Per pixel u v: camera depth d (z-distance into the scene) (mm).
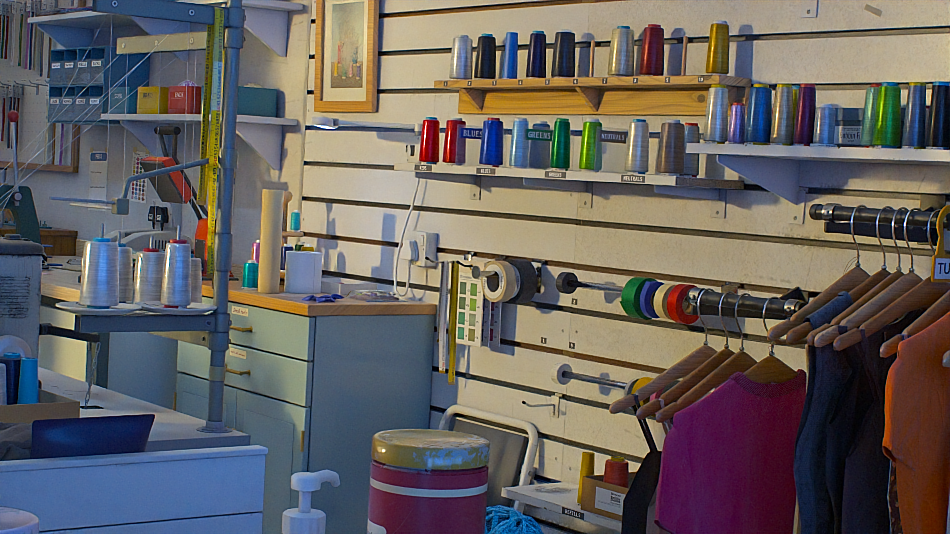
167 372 4530
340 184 4471
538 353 3793
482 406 3959
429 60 4147
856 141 2899
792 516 2911
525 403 3683
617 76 3489
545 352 3774
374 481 1103
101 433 1833
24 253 2900
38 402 2608
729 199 3317
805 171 3158
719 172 3340
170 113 4911
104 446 1834
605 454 3606
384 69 4308
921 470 2404
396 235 4256
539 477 3809
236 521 1923
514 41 3790
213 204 2654
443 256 4091
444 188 4091
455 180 3946
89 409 2858
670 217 3452
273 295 4079
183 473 1875
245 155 4924
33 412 2498
